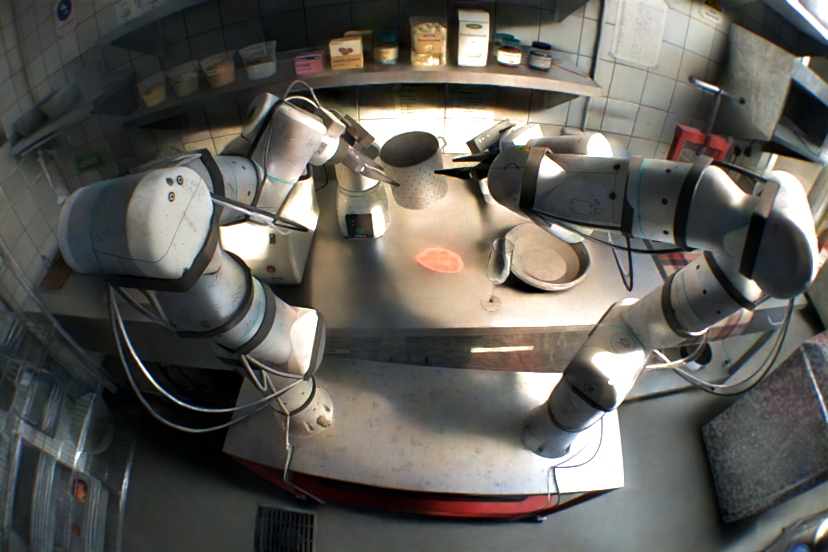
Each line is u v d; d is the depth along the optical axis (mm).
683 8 782
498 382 980
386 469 824
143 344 1112
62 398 938
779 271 248
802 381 823
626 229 404
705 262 410
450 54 986
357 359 1030
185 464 1464
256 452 834
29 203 984
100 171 1258
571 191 449
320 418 866
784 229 227
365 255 1148
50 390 870
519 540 1295
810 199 1419
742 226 280
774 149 1064
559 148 587
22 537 442
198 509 1315
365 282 1077
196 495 1363
